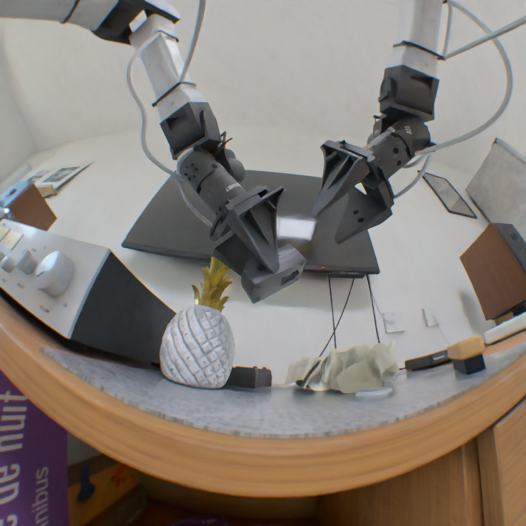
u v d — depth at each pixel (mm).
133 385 77
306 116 1671
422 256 805
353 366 212
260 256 209
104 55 897
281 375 438
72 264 119
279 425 69
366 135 1778
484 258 511
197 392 126
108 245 625
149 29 136
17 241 107
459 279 723
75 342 95
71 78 916
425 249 840
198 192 254
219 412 79
